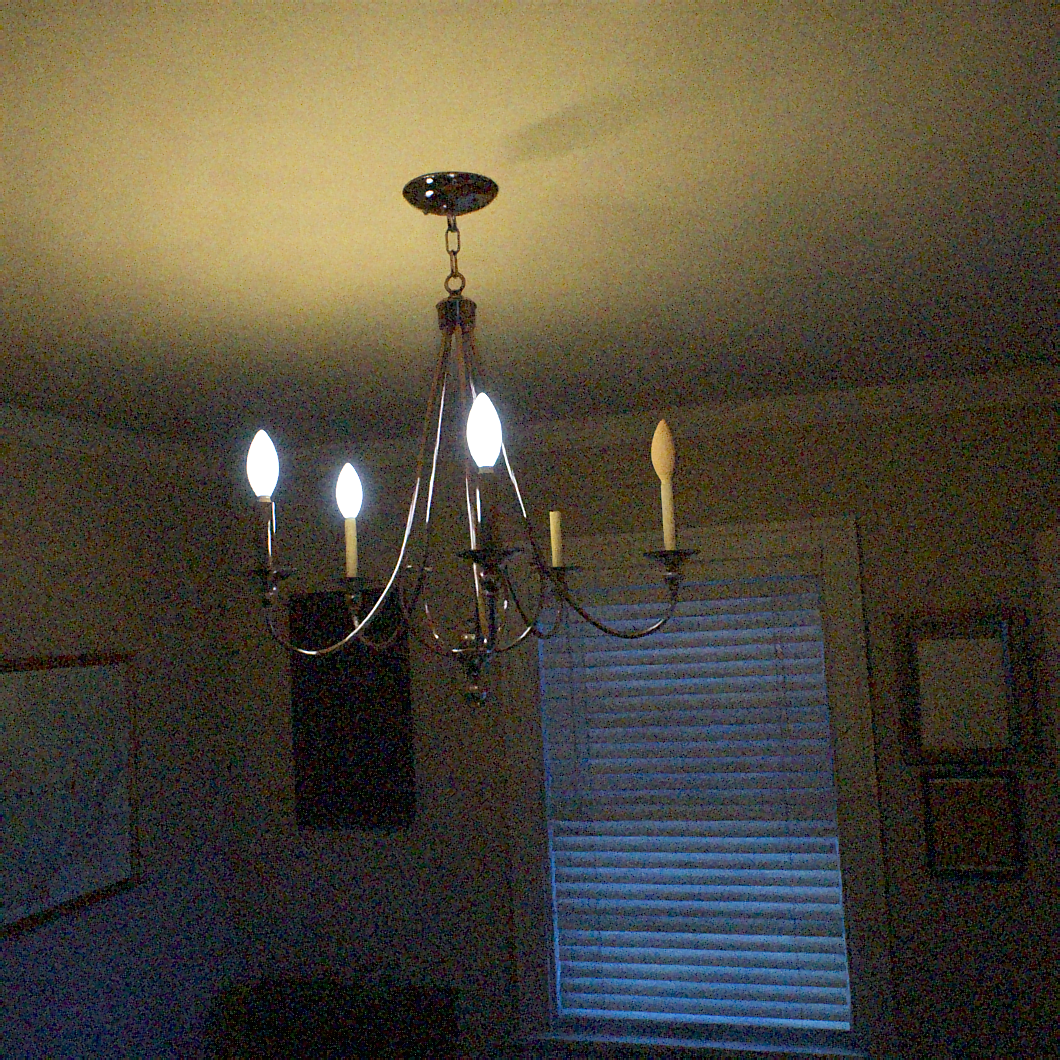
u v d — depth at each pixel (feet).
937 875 9.197
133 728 9.651
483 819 10.466
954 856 9.194
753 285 6.295
